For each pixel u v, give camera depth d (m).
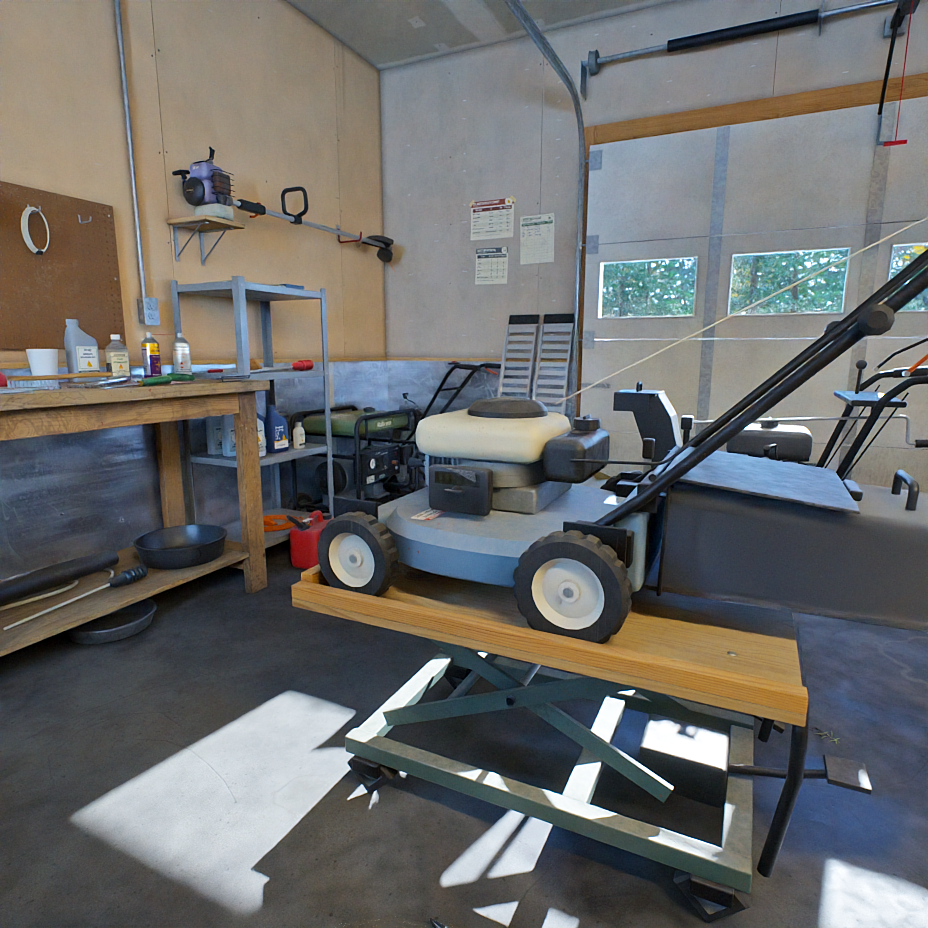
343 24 3.351
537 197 3.597
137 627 2.126
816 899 1.104
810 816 1.302
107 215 2.355
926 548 0.893
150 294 2.573
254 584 2.493
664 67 3.195
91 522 2.389
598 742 1.188
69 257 2.239
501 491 1.246
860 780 1.111
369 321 4.024
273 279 3.209
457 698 1.288
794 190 2.963
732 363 3.208
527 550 1.028
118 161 2.402
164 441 2.590
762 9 2.969
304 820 1.287
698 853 1.042
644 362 3.404
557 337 3.620
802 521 0.956
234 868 1.167
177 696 1.748
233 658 1.965
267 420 2.795
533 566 1.010
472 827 1.269
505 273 3.756
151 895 1.109
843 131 2.841
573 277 3.581
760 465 1.192
